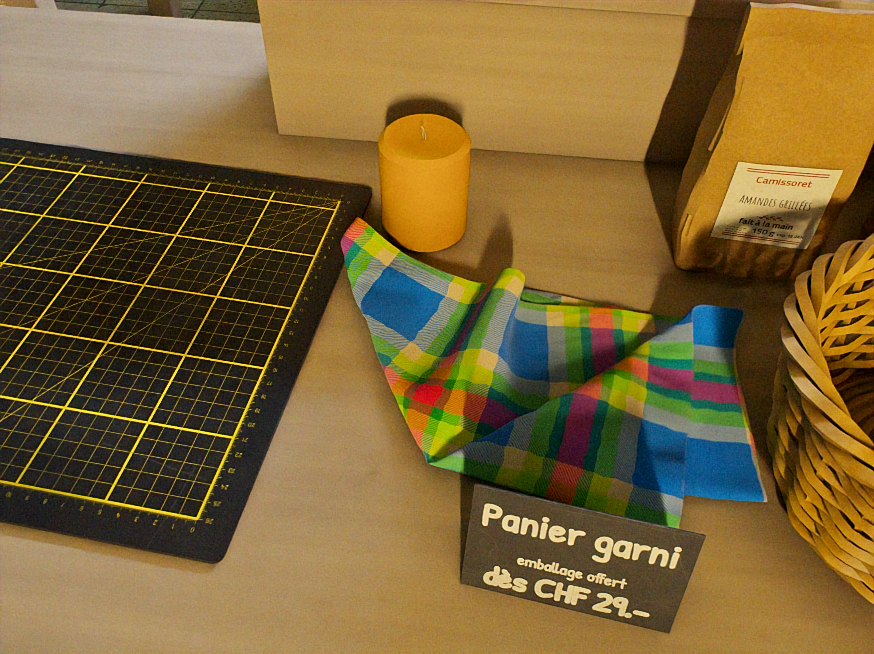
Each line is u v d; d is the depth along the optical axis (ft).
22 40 2.349
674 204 1.884
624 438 1.382
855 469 1.025
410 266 1.673
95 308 1.598
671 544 1.090
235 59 2.300
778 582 1.241
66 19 2.443
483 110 1.932
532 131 1.963
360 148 2.012
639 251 1.767
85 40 2.357
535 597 1.207
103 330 1.558
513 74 1.851
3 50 2.307
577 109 1.904
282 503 1.317
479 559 1.191
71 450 1.367
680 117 1.893
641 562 1.120
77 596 1.201
